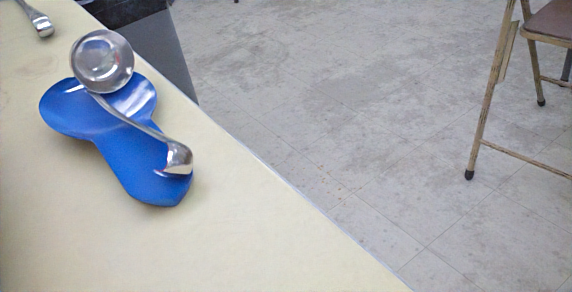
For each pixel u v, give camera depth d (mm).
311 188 1596
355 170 1626
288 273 260
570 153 1508
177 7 3132
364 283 247
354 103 1931
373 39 2316
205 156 355
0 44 617
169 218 311
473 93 1839
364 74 2086
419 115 1794
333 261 261
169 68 1398
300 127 1872
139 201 329
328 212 1500
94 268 289
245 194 315
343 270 255
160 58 1366
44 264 299
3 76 536
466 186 1480
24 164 390
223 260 276
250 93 2136
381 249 1355
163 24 1326
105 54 451
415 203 1464
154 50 1344
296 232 282
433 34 2247
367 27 2424
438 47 2149
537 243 1278
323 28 2506
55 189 357
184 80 1449
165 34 1342
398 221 1422
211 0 3119
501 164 1525
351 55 2234
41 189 360
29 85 506
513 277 1215
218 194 320
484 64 1978
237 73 2299
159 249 291
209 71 2366
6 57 579
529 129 1627
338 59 2228
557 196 1387
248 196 313
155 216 314
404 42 2239
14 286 289
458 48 2111
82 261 295
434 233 1364
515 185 1447
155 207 321
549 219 1331
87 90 424
